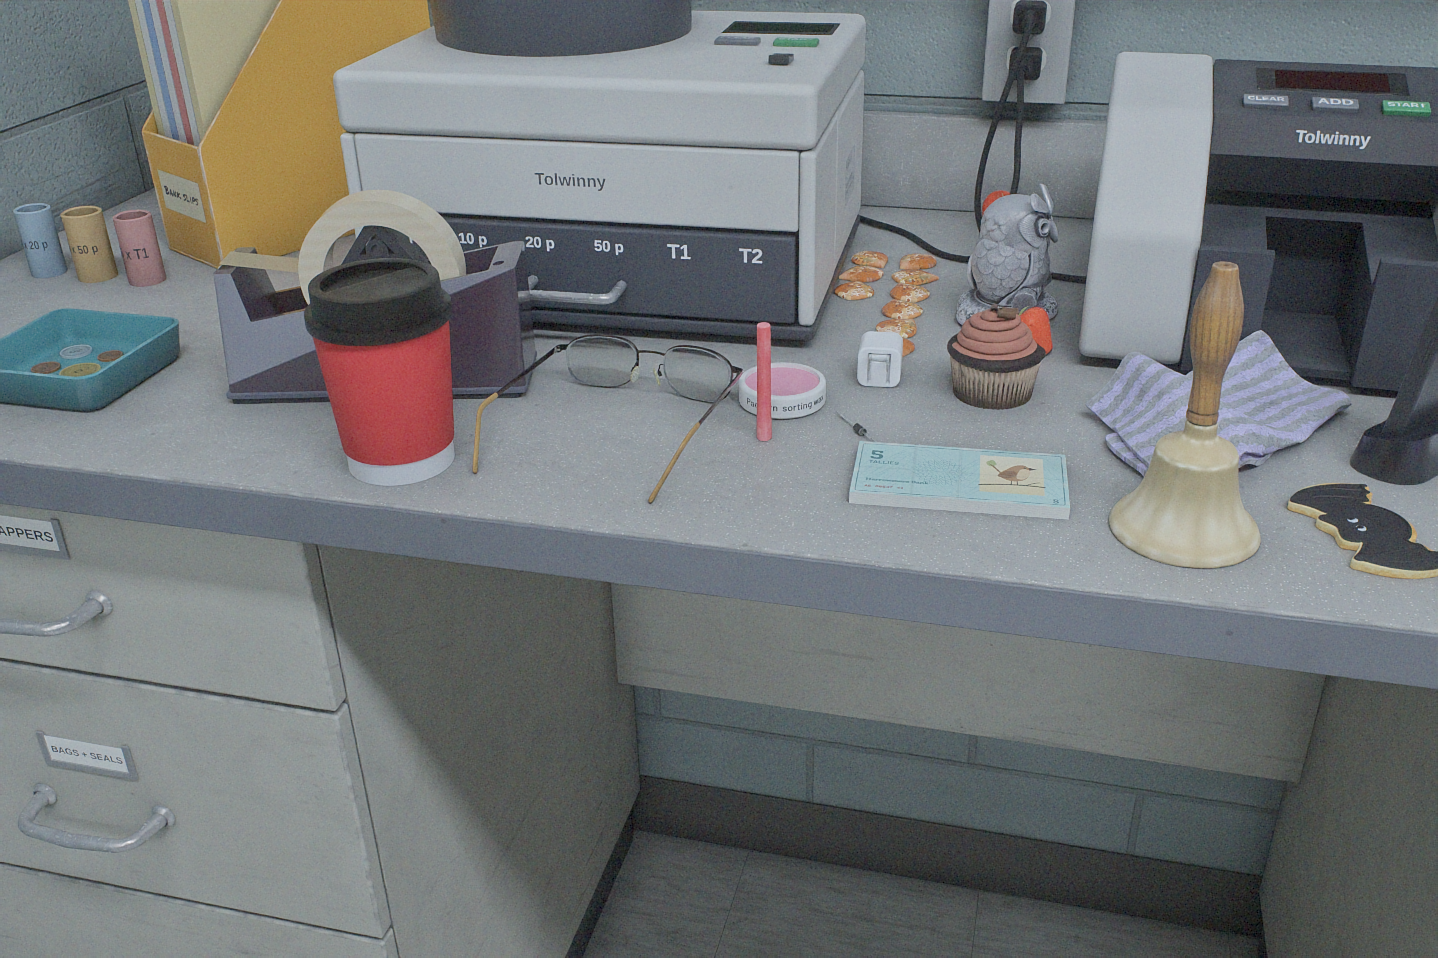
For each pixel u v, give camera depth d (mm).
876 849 1707
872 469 806
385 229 887
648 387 934
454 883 1177
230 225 1146
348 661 946
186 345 1016
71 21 1257
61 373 958
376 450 801
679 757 1721
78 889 1118
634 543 759
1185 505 719
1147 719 1438
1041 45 1156
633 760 1709
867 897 1689
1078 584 707
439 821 1131
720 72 929
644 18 999
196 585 910
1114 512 759
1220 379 701
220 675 947
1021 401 895
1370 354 883
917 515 773
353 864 1012
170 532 892
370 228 886
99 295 1114
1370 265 888
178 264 1178
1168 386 829
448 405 818
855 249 1181
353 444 805
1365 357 885
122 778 1032
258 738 970
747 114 906
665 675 1579
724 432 871
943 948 1615
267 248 1179
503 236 988
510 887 1316
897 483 791
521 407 909
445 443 824
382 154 979
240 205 1147
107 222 1288
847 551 740
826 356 976
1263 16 1138
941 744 1604
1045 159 1226
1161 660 1398
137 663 963
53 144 1251
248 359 908
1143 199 896
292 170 1174
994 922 1650
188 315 1070
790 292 960
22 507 916
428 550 800
